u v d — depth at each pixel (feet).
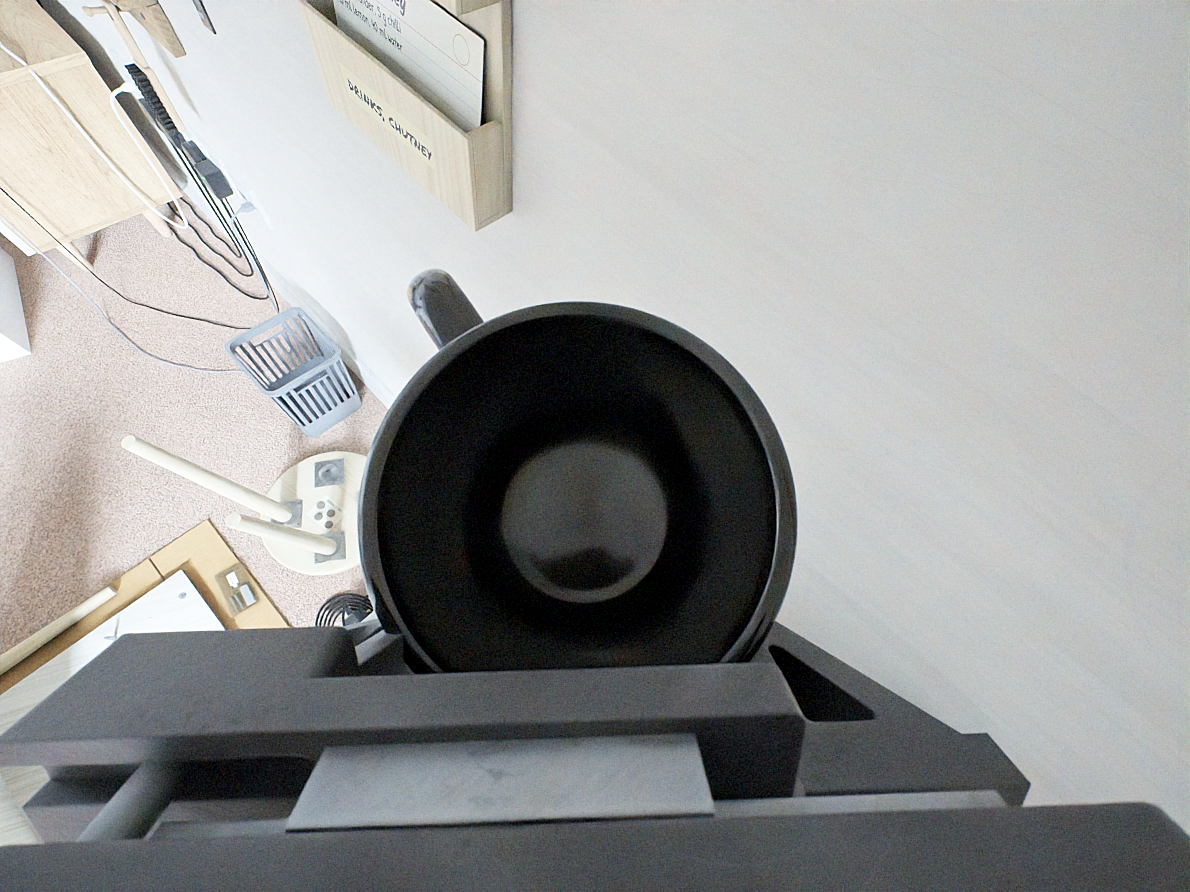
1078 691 0.873
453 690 0.184
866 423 0.841
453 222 1.444
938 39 0.491
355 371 4.258
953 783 0.227
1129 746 0.868
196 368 4.171
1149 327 0.512
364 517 0.293
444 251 1.610
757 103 0.649
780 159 0.672
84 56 3.391
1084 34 0.426
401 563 0.317
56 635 3.195
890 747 0.244
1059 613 0.801
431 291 0.367
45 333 4.125
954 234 0.583
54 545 3.460
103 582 3.403
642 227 0.928
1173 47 0.398
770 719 0.172
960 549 0.864
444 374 0.314
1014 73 0.469
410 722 0.171
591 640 0.471
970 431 0.718
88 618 3.286
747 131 0.680
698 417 0.387
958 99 0.508
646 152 0.819
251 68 1.818
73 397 3.926
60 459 3.712
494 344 0.323
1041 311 0.569
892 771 0.233
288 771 0.190
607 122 0.837
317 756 0.174
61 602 3.320
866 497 0.948
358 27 1.083
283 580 3.559
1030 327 0.586
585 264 1.122
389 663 0.261
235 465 3.866
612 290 1.110
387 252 1.999
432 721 0.171
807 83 0.594
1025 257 0.549
